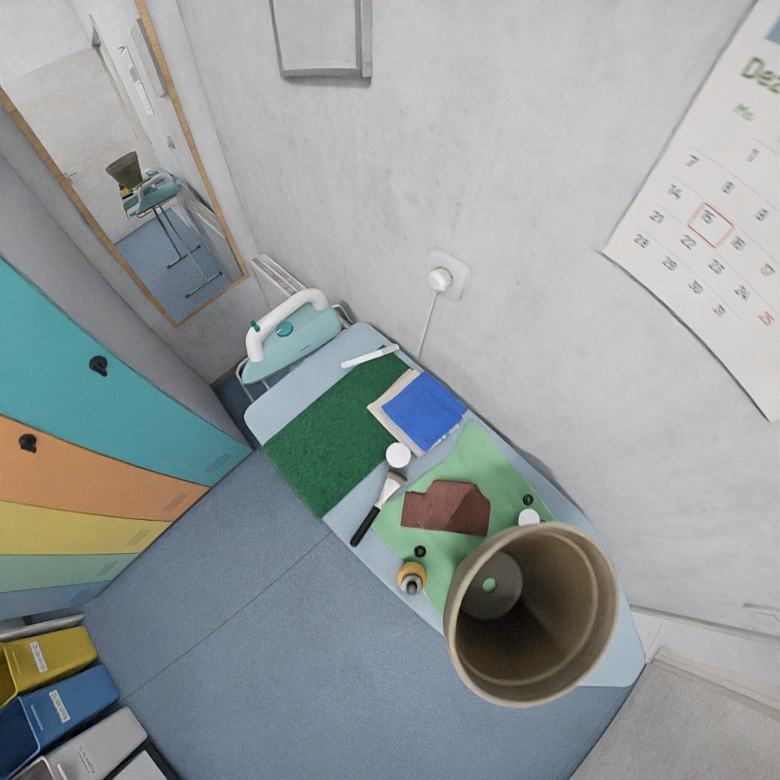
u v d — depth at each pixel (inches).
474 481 20.82
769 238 3.84
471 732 30.76
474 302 18.38
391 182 15.86
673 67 3.19
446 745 29.58
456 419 22.48
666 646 33.83
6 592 16.14
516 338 17.58
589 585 11.64
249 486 52.35
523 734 29.46
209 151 27.32
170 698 30.03
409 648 39.76
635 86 4.35
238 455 49.09
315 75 11.43
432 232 16.71
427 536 19.03
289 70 11.98
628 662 13.10
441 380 29.17
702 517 11.61
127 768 16.23
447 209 14.57
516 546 16.19
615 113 5.48
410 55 8.34
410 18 6.71
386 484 20.12
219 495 51.12
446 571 17.89
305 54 10.44
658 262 7.77
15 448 13.89
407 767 27.26
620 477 16.88
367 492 20.42
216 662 35.74
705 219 5.33
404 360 25.41
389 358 25.29
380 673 37.38
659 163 5.45
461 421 23.00
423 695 35.19
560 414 18.62
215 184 31.69
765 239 3.96
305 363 25.09
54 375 15.19
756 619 8.79
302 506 51.22
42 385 14.50
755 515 8.02
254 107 17.99
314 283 37.04
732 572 10.40
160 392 26.77
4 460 13.13
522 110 7.75
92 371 18.40
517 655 11.59
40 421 15.50
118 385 21.64
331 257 28.67
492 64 6.85
